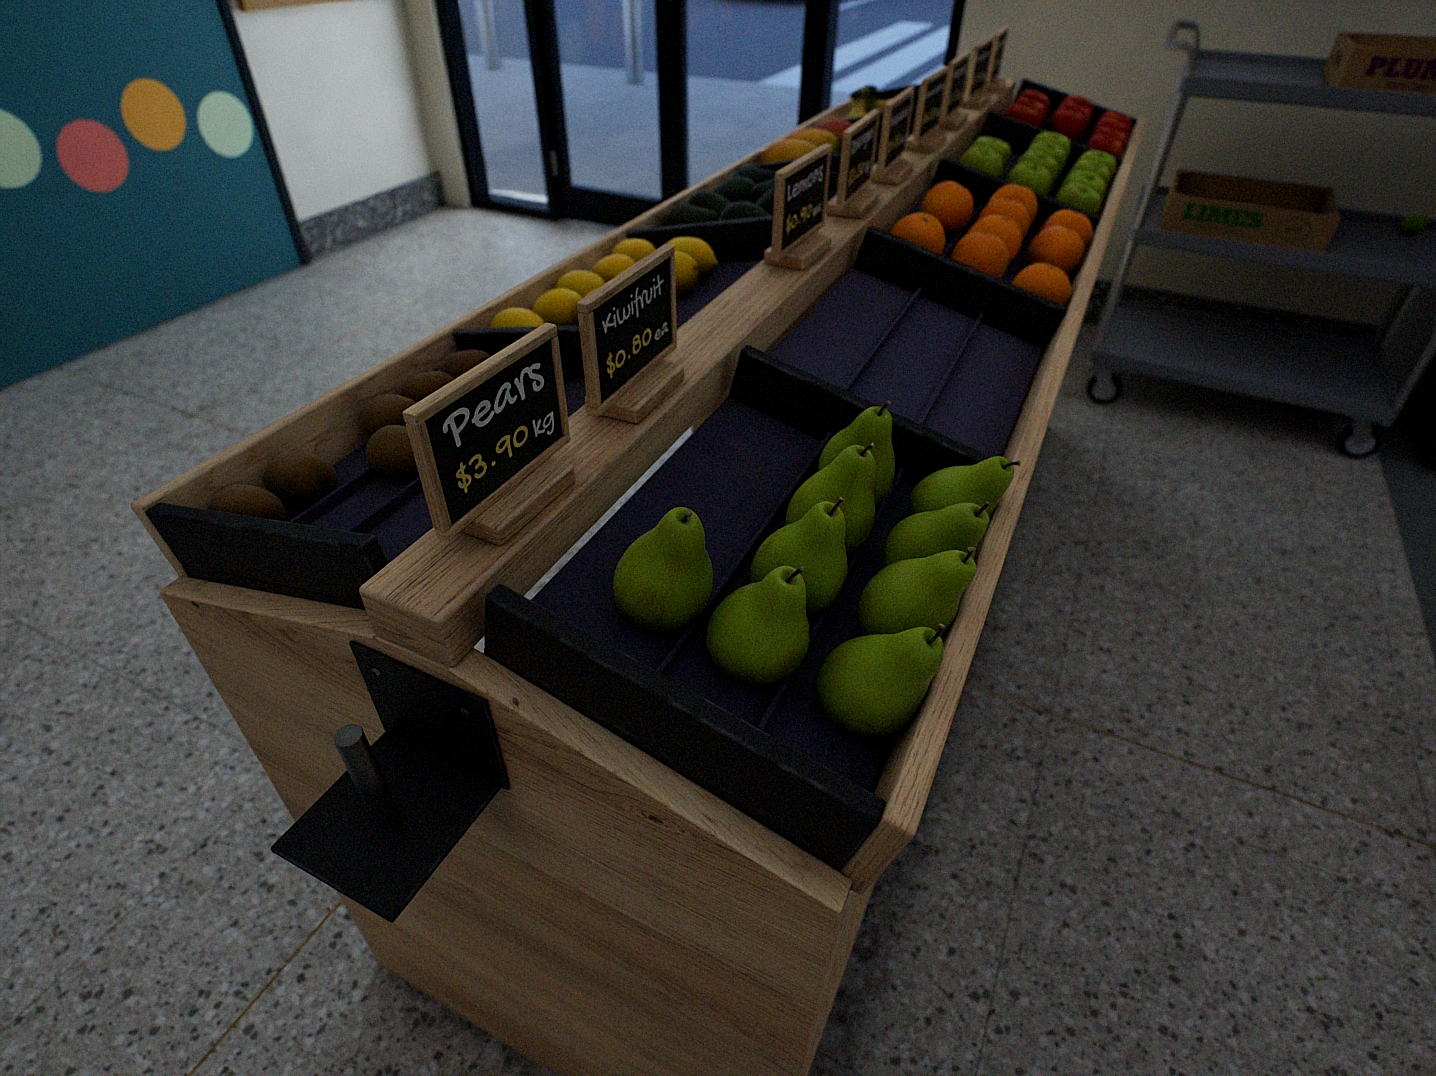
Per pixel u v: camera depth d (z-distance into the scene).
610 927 0.658
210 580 0.684
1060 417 2.354
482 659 0.535
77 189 2.491
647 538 0.539
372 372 0.847
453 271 3.223
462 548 0.550
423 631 0.510
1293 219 1.993
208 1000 1.119
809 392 0.757
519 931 0.773
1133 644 1.651
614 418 0.684
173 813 1.344
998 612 1.722
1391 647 1.647
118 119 2.536
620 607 0.558
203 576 0.686
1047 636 1.667
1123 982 1.142
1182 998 1.126
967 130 1.528
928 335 0.980
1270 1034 1.091
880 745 0.547
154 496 0.674
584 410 0.694
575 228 3.630
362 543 0.539
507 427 0.552
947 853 1.293
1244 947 1.180
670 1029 0.737
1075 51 2.455
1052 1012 1.111
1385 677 1.584
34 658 1.610
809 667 0.582
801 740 0.537
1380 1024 1.101
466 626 0.522
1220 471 2.140
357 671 0.593
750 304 0.871
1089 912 1.219
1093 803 1.364
